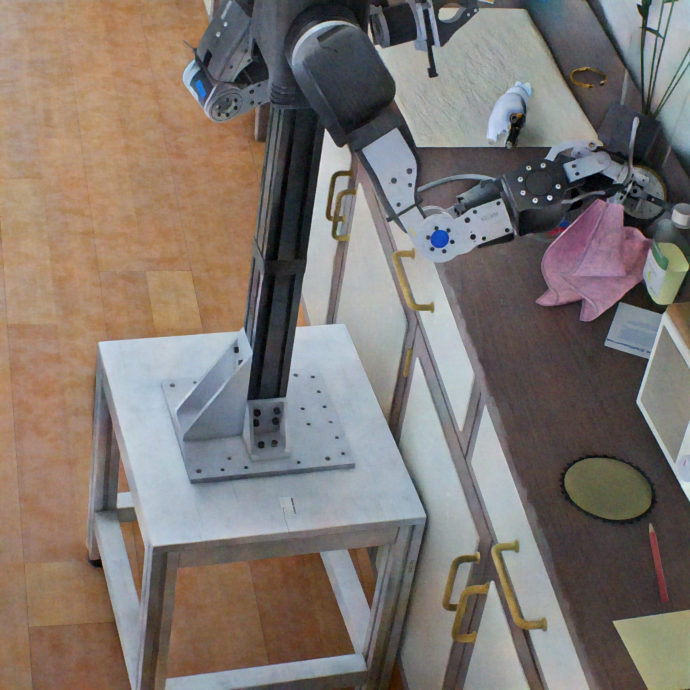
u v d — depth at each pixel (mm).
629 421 2279
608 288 2465
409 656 2743
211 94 2469
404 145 2163
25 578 3047
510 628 2273
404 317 2743
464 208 2191
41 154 4028
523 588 2208
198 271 3771
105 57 4385
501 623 2296
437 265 2506
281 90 2251
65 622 2984
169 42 4481
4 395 3395
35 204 3879
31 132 4091
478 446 2379
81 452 3303
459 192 2632
